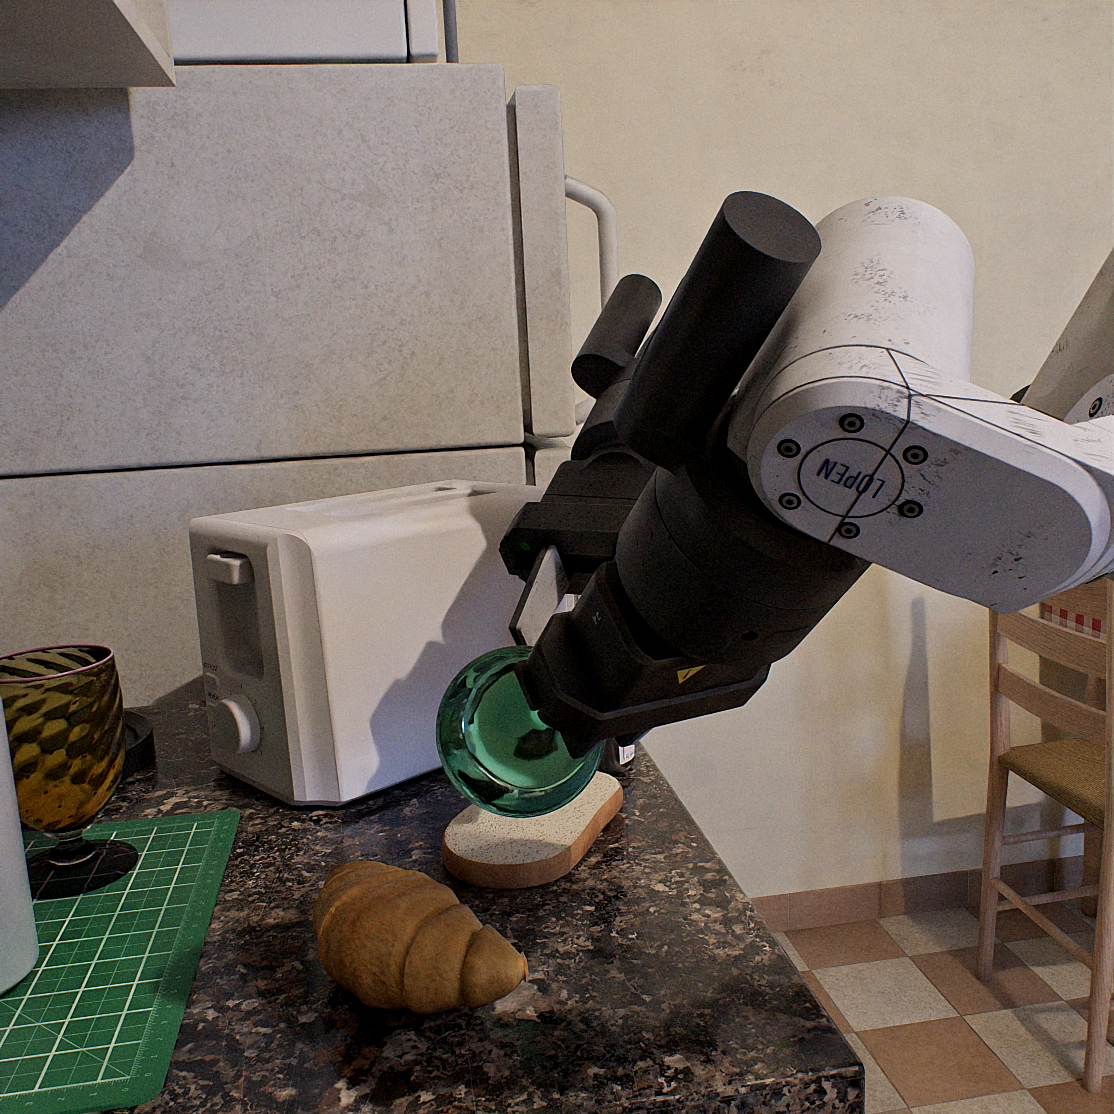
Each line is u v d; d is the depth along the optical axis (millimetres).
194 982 544
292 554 710
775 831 2220
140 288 961
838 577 392
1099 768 1882
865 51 1972
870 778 2234
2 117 920
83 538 990
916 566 348
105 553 996
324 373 999
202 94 942
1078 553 327
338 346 997
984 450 312
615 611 452
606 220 1047
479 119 982
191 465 1015
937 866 2297
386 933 492
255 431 998
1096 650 1651
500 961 484
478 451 1036
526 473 1060
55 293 950
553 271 1017
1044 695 1783
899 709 2217
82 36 743
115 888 641
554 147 997
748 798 2197
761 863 2228
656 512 414
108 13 697
